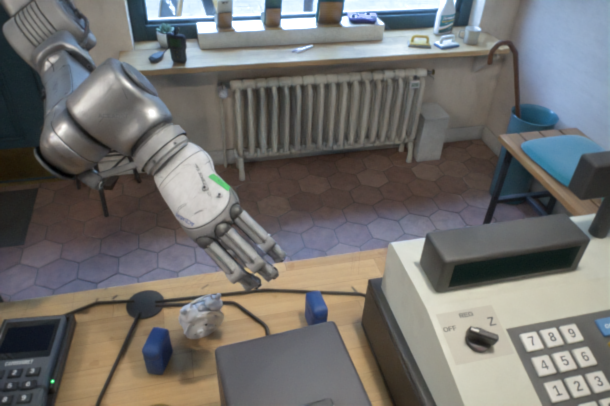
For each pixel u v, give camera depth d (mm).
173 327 746
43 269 2120
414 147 2876
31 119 2389
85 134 555
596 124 2223
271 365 558
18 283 2055
